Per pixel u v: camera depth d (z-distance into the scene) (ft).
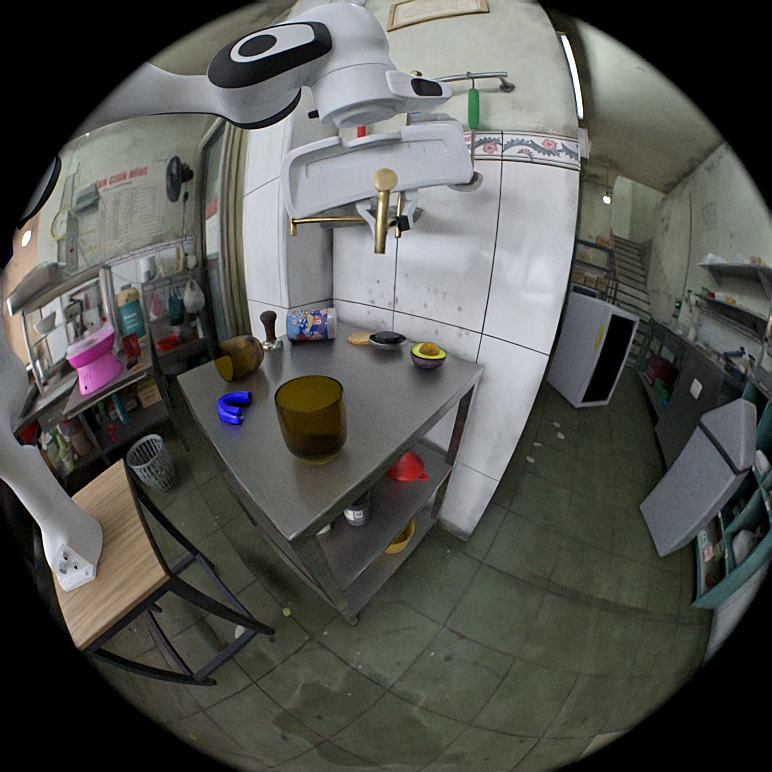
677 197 4.142
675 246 5.704
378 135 0.502
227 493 3.218
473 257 1.619
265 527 1.572
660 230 7.221
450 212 1.553
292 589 2.212
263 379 1.477
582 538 2.754
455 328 1.945
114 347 2.392
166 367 6.067
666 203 5.566
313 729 0.687
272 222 1.906
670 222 5.702
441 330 2.027
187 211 4.642
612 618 1.513
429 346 1.617
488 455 2.223
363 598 1.921
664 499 2.359
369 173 0.618
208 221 4.700
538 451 4.456
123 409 2.805
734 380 1.705
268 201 1.828
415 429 1.169
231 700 0.705
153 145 2.265
